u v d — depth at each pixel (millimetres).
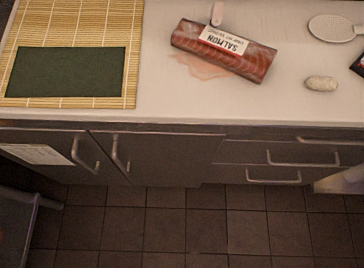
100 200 1311
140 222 1274
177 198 1320
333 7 502
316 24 480
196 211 1298
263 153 779
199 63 448
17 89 418
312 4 505
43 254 1215
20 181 1342
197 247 1236
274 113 413
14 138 638
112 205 1303
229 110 414
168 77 436
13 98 412
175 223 1274
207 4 501
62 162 843
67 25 473
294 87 432
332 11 498
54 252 1219
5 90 418
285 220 1287
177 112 412
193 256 1220
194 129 452
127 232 1255
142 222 1274
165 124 435
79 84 422
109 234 1251
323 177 1056
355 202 1326
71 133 596
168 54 454
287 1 507
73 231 1254
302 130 443
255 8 499
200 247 1236
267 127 435
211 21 426
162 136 599
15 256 958
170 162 809
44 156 781
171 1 503
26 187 1331
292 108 417
